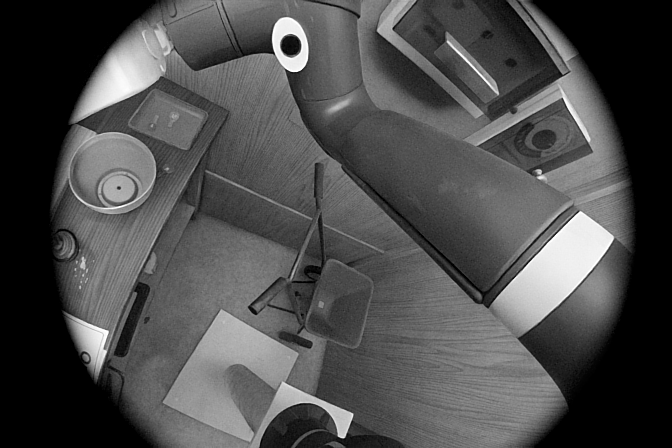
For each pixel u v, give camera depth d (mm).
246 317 1383
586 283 109
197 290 1292
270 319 1448
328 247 1503
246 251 1490
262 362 1343
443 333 927
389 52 474
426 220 174
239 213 1323
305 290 1614
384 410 993
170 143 571
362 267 1582
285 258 1605
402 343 1074
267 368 1346
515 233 132
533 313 126
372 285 1297
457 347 855
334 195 993
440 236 167
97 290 433
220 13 182
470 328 844
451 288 980
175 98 606
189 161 606
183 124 618
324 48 225
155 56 210
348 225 1198
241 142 820
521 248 129
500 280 139
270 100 649
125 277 469
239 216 1358
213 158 928
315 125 283
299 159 842
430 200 171
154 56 209
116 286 455
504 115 529
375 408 1037
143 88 173
